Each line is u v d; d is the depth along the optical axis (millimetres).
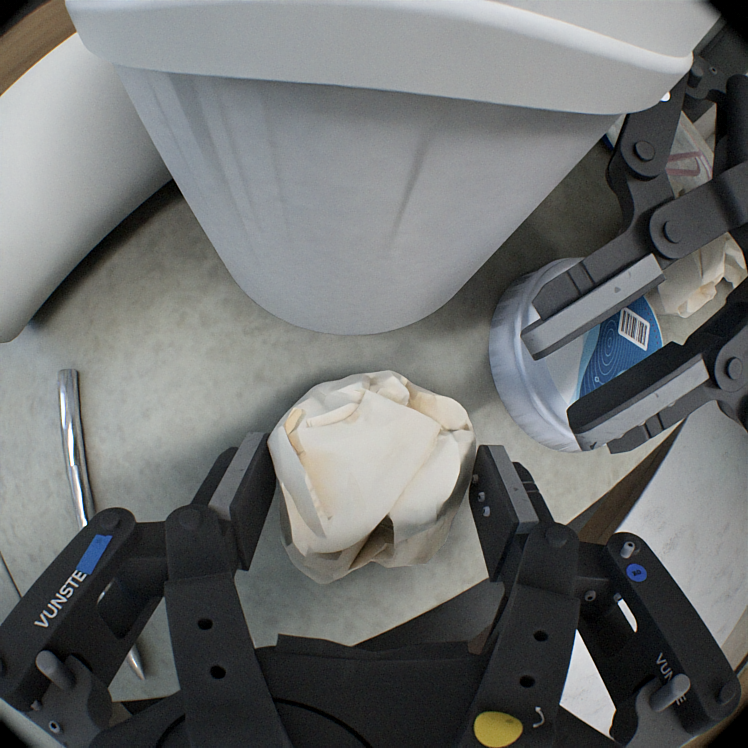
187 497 136
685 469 307
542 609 51
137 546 69
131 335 142
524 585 58
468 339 155
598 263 76
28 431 131
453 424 119
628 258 72
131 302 144
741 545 304
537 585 62
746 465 320
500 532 88
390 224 66
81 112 75
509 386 145
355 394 105
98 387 138
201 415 141
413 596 138
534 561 68
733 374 60
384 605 137
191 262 149
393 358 151
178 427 139
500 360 148
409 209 61
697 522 301
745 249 65
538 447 152
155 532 75
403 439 102
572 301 80
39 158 74
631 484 327
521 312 139
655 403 72
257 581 134
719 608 289
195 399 142
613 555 66
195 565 63
